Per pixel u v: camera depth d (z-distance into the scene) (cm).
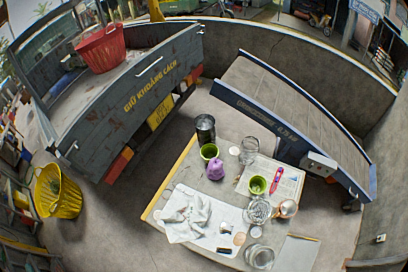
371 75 91.2
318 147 87.6
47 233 108.7
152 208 71.3
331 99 157.4
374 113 116.3
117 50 150.7
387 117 93.7
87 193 151.9
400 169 53.1
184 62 129.0
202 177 79.5
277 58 165.2
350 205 101.1
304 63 148.3
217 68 227.5
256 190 72.1
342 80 128.3
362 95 118.2
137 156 125.2
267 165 79.4
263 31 146.6
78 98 137.5
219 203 70.7
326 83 147.3
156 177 162.0
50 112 135.2
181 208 66.7
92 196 149.8
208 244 59.3
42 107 128.3
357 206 105.7
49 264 74.1
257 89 101.2
